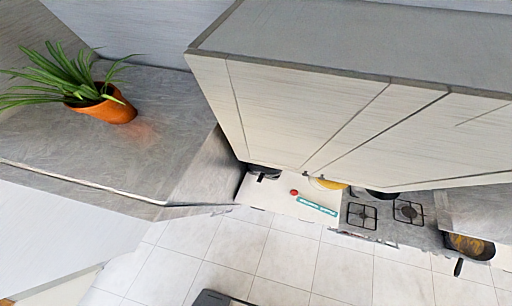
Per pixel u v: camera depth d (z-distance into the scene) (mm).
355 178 742
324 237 1944
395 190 754
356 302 1660
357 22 313
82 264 1315
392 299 1670
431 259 1835
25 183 458
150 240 1934
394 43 278
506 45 274
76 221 1155
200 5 450
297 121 396
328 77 246
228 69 279
